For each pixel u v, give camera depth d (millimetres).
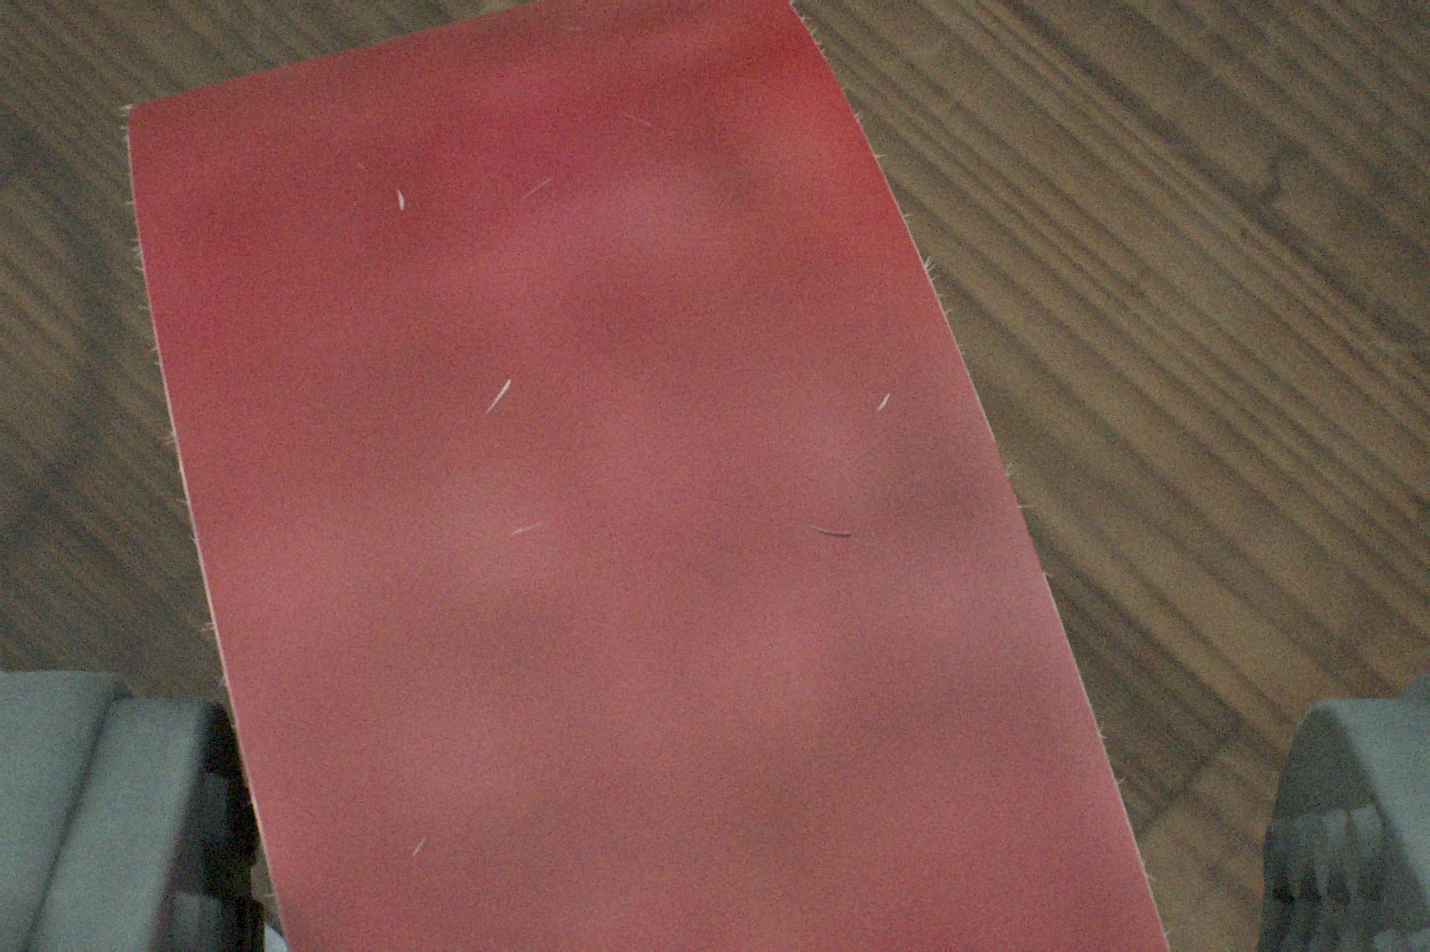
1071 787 110
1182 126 444
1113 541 442
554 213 126
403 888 110
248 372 122
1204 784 438
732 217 124
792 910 109
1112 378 443
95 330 462
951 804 110
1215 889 437
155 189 133
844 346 119
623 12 140
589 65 135
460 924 109
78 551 461
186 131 138
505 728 112
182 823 109
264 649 114
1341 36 442
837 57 451
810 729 111
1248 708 438
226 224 129
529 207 126
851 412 117
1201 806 438
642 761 111
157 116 141
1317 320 440
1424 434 437
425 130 132
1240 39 443
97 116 464
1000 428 445
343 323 123
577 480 117
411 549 116
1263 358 440
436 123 133
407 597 115
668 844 110
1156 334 443
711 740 111
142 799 110
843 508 115
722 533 115
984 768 111
